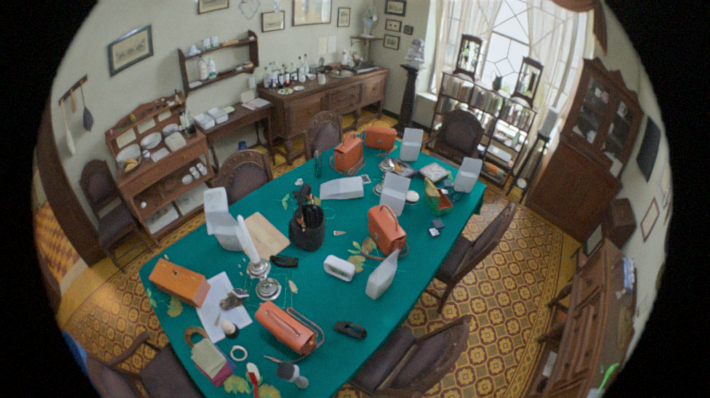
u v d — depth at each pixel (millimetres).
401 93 3744
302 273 1126
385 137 1829
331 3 2586
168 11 1286
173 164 1754
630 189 1347
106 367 489
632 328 481
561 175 2193
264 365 793
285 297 1028
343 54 3190
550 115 2012
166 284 882
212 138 2075
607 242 1104
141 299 1504
